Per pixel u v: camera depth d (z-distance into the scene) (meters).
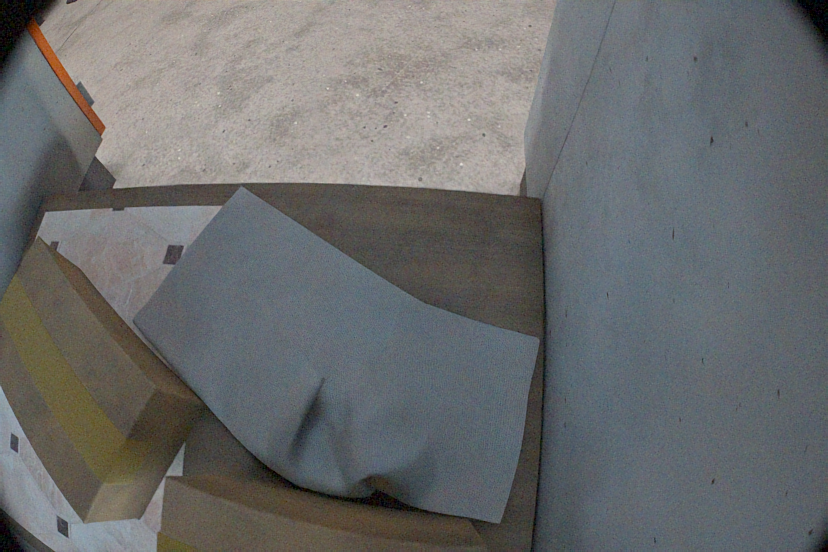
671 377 0.152
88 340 0.274
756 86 0.092
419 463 0.316
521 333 0.371
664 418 0.153
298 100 0.688
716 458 0.110
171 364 0.352
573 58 0.301
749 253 0.106
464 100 0.681
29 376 0.260
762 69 0.086
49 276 0.295
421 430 0.334
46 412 0.249
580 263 0.291
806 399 0.072
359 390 0.348
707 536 0.101
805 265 0.078
